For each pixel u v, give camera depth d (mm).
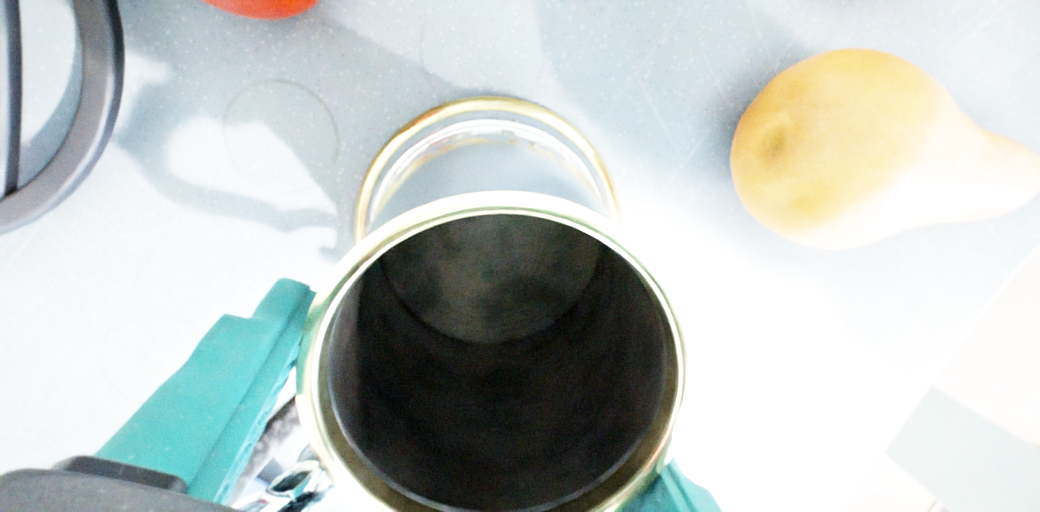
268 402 94
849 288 260
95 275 234
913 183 177
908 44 231
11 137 203
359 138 226
